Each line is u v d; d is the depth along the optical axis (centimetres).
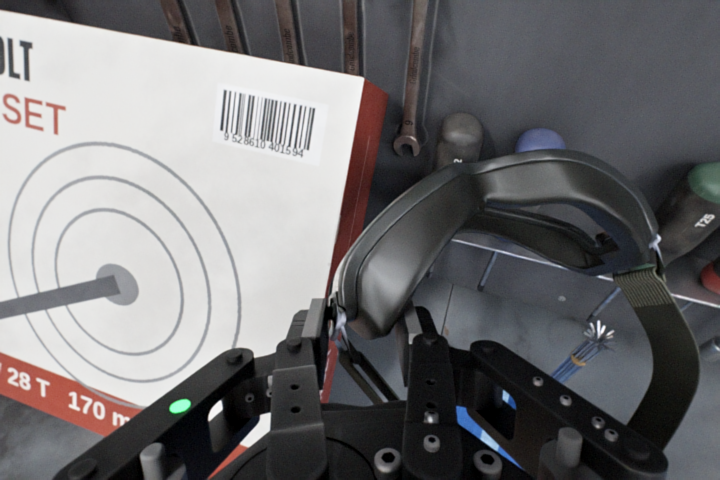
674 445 39.2
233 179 26.8
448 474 7.4
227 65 25.2
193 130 26.7
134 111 27.5
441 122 29.0
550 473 9.3
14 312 34.4
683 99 25.0
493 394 12.7
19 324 34.6
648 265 31.3
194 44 33.4
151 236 29.3
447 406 9.6
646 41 23.3
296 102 24.6
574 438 9.2
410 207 15.3
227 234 27.8
